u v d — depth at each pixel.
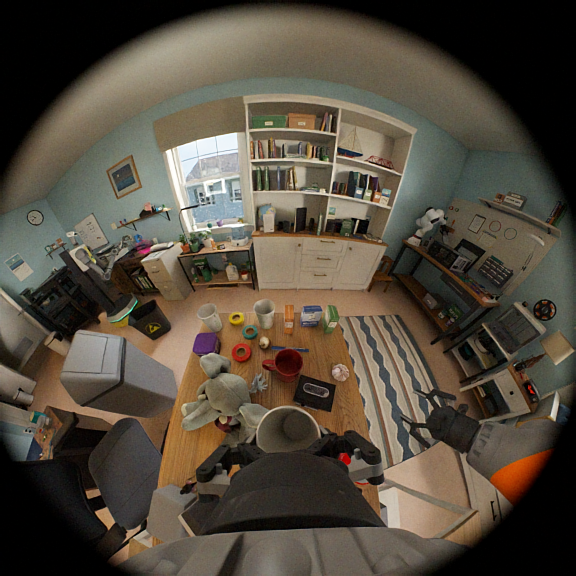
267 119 0.612
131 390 0.493
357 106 0.442
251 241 1.623
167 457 0.213
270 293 1.842
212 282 1.810
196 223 1.576
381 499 0.326
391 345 1.246
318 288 1.907
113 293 1.968
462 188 0.737
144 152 0.719
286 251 1.439
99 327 1.333
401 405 0.822
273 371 0.424
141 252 1.371
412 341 1.257
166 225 1.448
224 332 0.528
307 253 1.447
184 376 0.393
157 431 0.679
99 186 0.773
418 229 1.429
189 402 0.336
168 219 1.374
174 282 1.518
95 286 0.968
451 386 0.818
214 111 0.579
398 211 1.308
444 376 0.910
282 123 0.642
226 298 1.776
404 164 0.733
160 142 0.681
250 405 0.221
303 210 1.211
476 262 0.840
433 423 0.160
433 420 0.164
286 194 1.294
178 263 1.567
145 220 1.329
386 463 0.543
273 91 0.498
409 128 0.459
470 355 0.821
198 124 0.646
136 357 0.649
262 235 1.280
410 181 0.991
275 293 1.842
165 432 0.628
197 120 0.614
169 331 1.378
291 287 1.895
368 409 0.850
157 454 0.365
